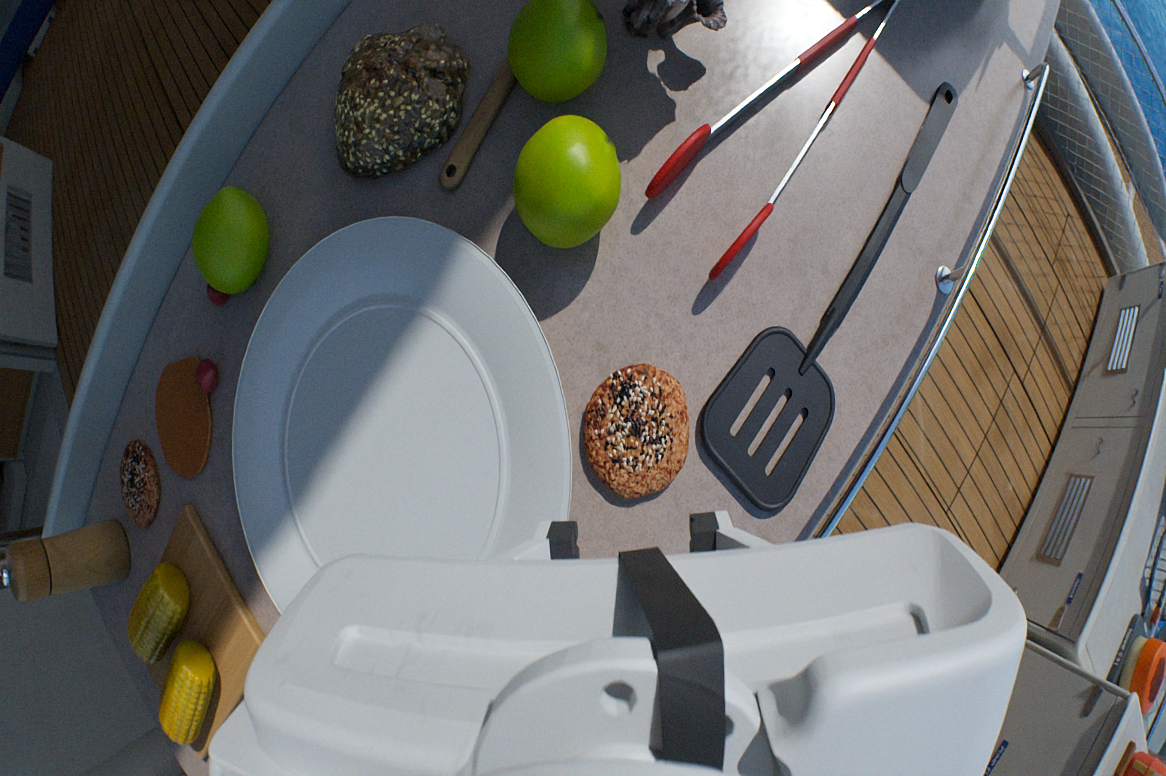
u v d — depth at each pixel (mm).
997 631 70
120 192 1349
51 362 1305
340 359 352
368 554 152
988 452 1204
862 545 128
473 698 93
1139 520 708
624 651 83
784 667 96
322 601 124
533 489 336
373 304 352
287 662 98
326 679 95
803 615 107
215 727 335
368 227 340
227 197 310
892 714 69
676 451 335
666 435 334
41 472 1321
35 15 118
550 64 307
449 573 140
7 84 126
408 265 346
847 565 121
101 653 954
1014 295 1220
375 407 349
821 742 71
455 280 343
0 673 488
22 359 1109
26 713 526
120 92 1379
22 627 660
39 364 1228
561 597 127
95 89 1396
